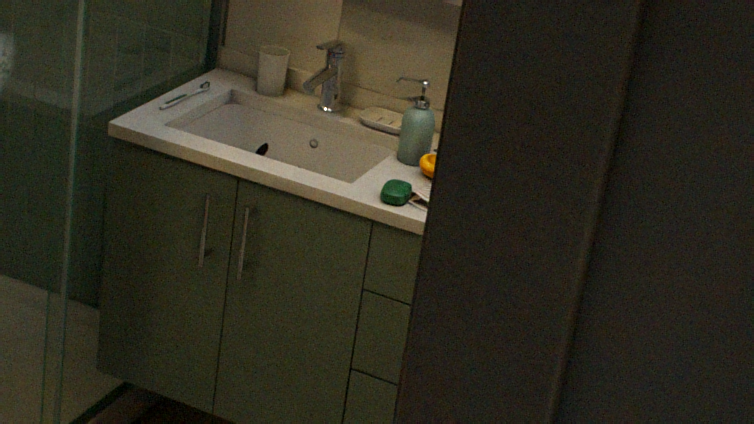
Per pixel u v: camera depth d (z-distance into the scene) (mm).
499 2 623
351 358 3301
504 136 642
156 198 3369
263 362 3397
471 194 657
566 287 653
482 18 629
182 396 3522
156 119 3390
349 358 3301
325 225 3216
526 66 628
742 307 639
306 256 3260
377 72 3584
